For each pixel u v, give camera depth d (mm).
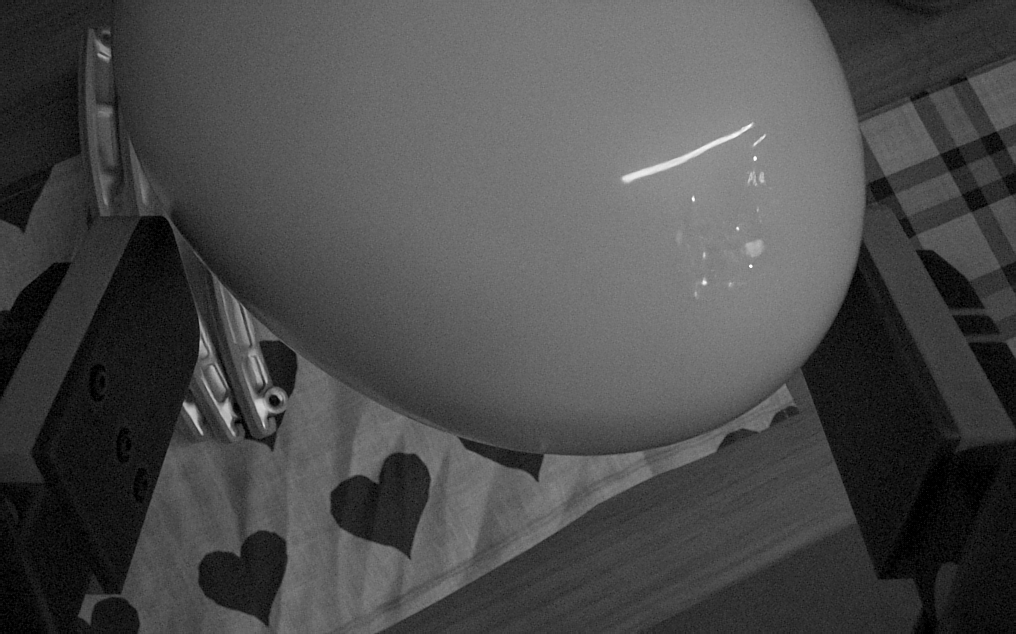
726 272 76
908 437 86
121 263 97
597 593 424
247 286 95
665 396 82
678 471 435
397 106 75
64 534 83
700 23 76
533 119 73
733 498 432
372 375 91
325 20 78
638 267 75
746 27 78
